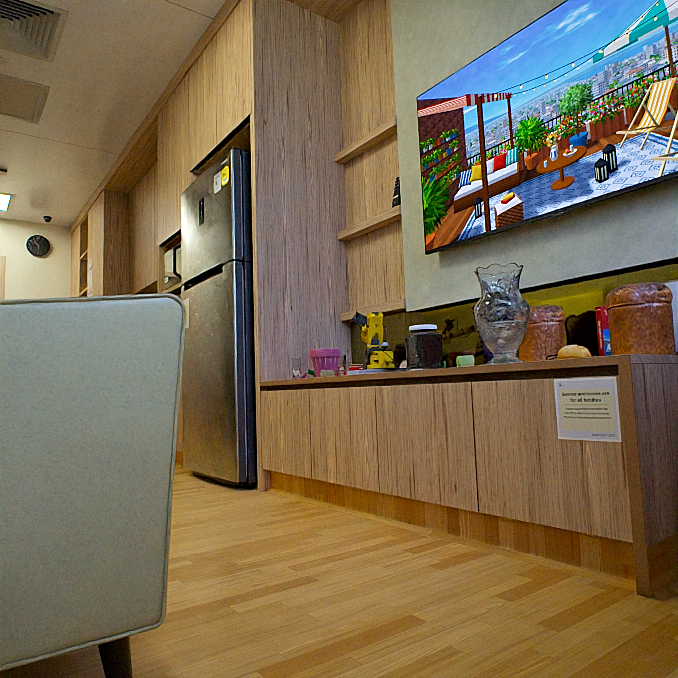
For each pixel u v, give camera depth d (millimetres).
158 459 800
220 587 1333
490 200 2113
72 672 934
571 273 1896
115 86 3950
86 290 6270
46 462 712
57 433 722
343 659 952
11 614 673
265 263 2749
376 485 1923
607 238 1794
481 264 2223
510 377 1519
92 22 3259
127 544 762
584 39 1808
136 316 797
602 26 1757
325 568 1450
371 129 2924
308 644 1014
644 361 1248
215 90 3238
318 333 2895
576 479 1312
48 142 4767
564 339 1796
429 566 1434
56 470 718
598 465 1269
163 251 4063
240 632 1075
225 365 2774
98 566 736
